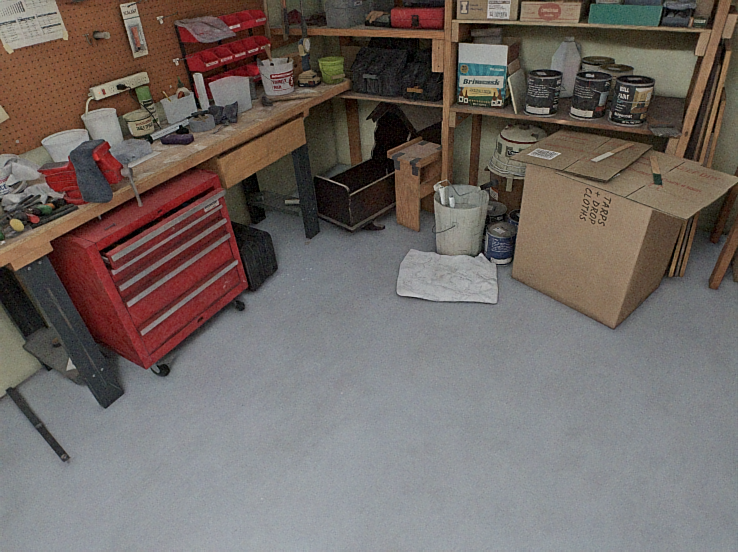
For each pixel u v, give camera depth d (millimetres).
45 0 1815
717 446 1665
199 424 1910
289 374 2100
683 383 1905
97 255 1684
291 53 2873
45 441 1882
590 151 2131
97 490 1694
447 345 2179
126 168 1697
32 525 1595
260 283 2615
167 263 1970
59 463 1795
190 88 2522
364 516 1563
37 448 1857
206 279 2176
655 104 2421
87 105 2057
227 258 2271
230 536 1535
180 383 2097
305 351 2210
